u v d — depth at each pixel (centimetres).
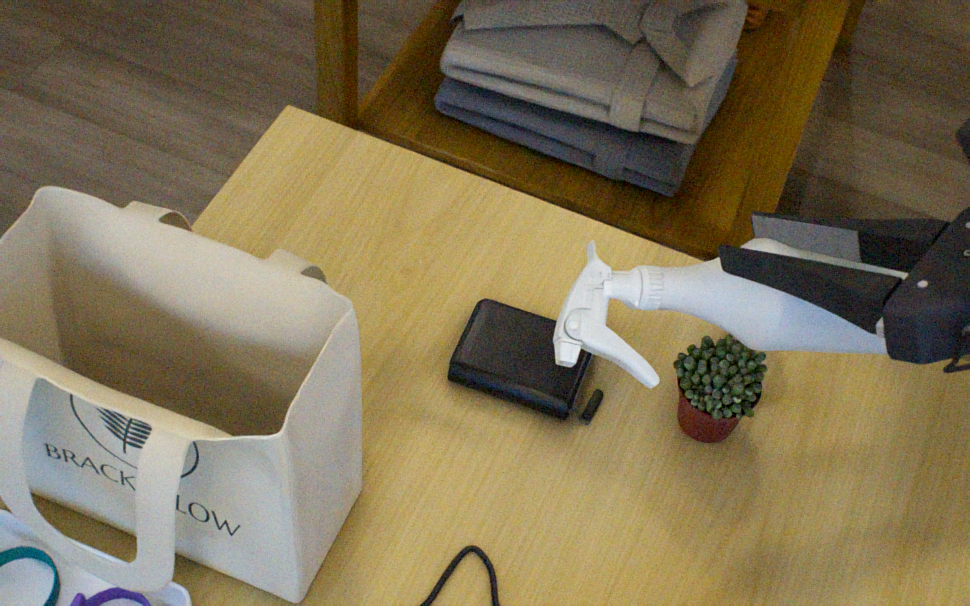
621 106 179.2
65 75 230.8
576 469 101.9
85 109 226.2
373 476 100.1
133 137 223.1
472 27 185.3
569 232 116.5
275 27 242.4
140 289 88.1
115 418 85.3
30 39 235.6
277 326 85.7
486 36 185.2
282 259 86.3
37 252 89.5
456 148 191.5
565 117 187.9
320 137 121.1
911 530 100.9
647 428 104.7
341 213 115.8
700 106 180.1
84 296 93.6
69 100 227.2
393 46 241.8
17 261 86.8
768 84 205.0
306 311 84.8
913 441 105.9
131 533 94.9
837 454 104.6
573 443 103.3
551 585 95.8
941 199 229.1
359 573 95.2
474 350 105.2
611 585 96.2
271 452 77.4
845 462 104.2
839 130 237.5
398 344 107.7
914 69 249.3
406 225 115.5
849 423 106.4
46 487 95.0
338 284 111.0
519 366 104.6
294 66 236.6
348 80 184.7
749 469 103.1
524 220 116.9
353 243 113.8
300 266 86.2
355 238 114.2
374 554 96.2
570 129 187.0
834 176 230.4
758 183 165.6
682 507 100.6
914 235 83.2
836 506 101.7
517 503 99.7
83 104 226.9
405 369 106.3
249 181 117.2
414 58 202.3
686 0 189.1
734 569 97.7
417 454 101.6
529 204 118.1
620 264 114.7
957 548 100.2
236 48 238.2
